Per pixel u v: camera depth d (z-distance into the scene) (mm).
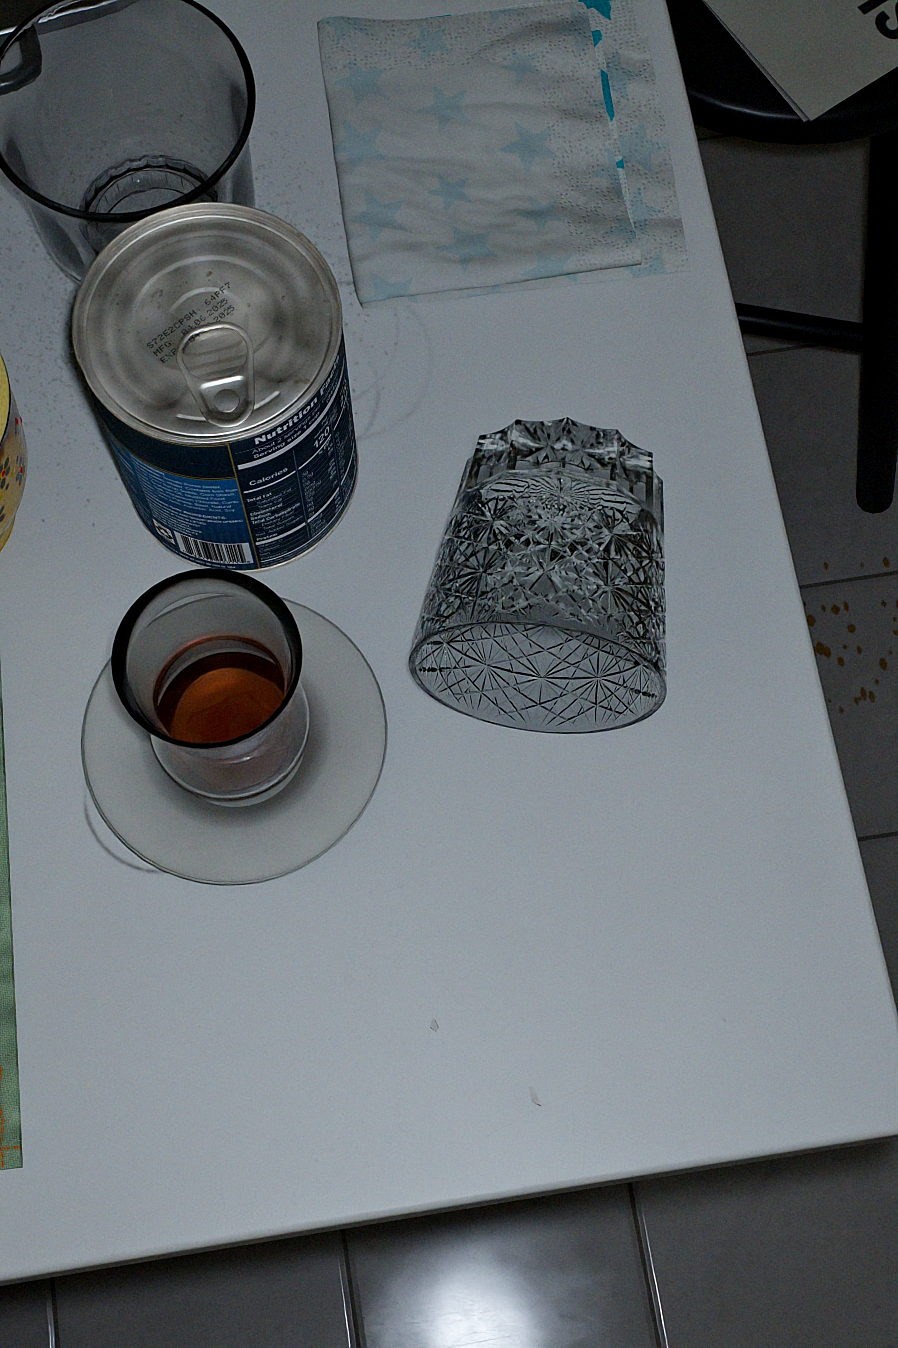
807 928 696
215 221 662
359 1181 670
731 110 1144
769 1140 673
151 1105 679
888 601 1525
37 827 710
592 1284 1367
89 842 708
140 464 668
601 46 809
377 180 783
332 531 744
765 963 693
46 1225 667
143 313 652
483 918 698
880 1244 1375
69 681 727
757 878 702
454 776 715
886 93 1143
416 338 771
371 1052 684
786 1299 1363
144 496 700
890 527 1544
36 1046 685
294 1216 667
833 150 1652
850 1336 1356
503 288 773
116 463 755
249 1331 1360
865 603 1524
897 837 1466
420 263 767
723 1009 688
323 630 719
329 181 794
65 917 700
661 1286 1367
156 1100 679
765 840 707
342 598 737
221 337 649
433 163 790
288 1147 674
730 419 759
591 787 713
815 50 1151
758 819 709
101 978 693
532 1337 1357
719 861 704
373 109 795
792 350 1593
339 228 787
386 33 809
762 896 700
